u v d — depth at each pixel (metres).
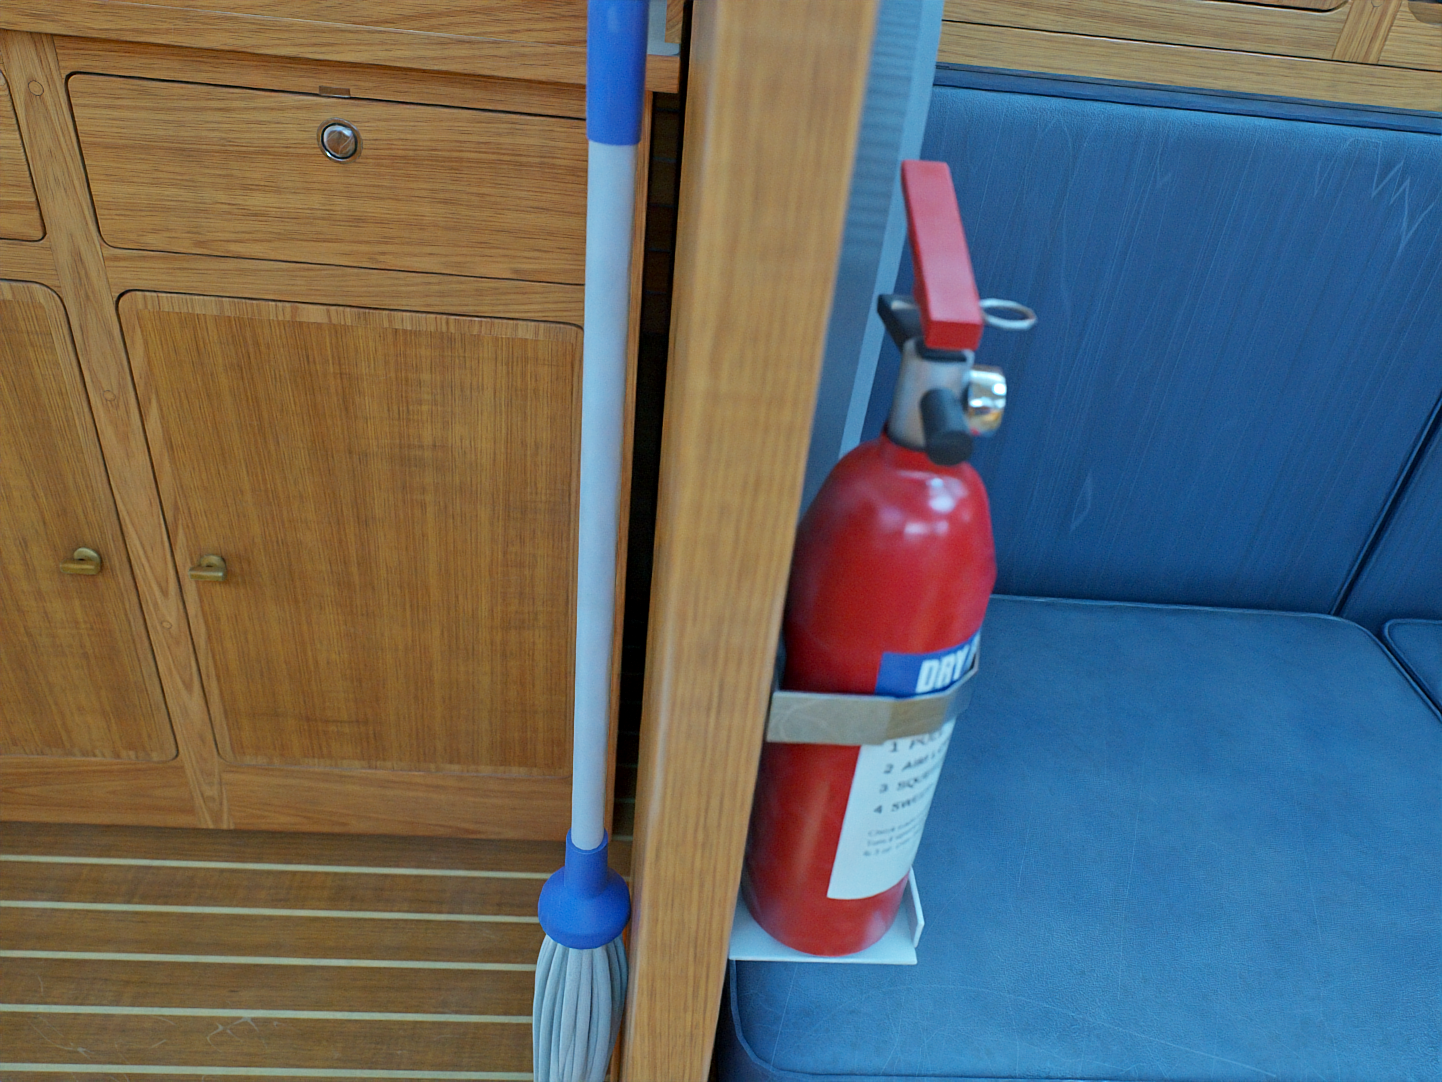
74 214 0.830
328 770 1.171
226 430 0.937
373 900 1.159
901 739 0.455
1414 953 0.713
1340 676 0.953
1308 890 0.747
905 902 0.570
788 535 0.383
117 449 0.944
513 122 0.804
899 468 0.414
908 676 0.435
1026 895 0.716
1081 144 0.813
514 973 1.105
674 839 0.469
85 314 0.875
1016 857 0.740
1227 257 0.865
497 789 1.196
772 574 0.392
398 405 0.930
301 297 0.874
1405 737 0.896
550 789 1.199
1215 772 0.833
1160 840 0.768
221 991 1.058
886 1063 0.620
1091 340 0.897
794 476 0.369
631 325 0.897
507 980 1.098
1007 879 0.725
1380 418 0.954
